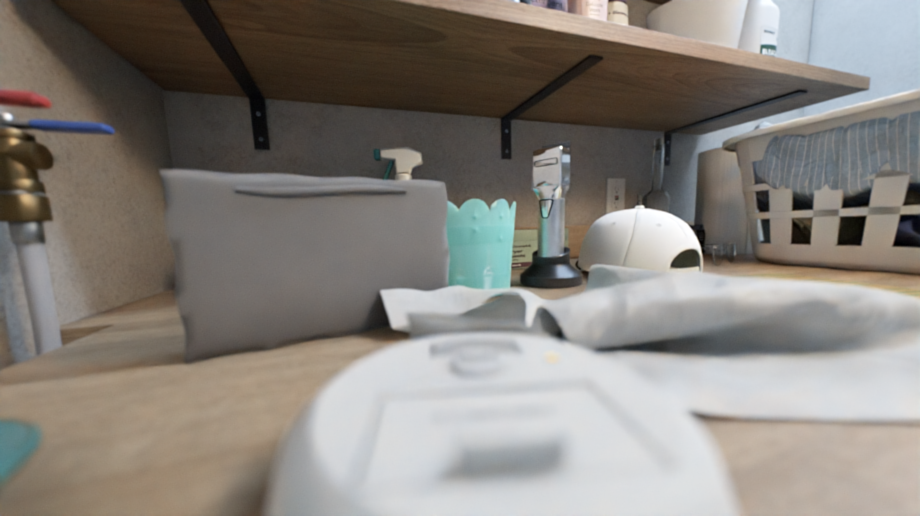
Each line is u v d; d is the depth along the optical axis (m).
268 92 0.631
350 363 0.227
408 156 0.625
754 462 0.122
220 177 0.234
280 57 0.508
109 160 0.455
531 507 0.060
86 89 0.422
